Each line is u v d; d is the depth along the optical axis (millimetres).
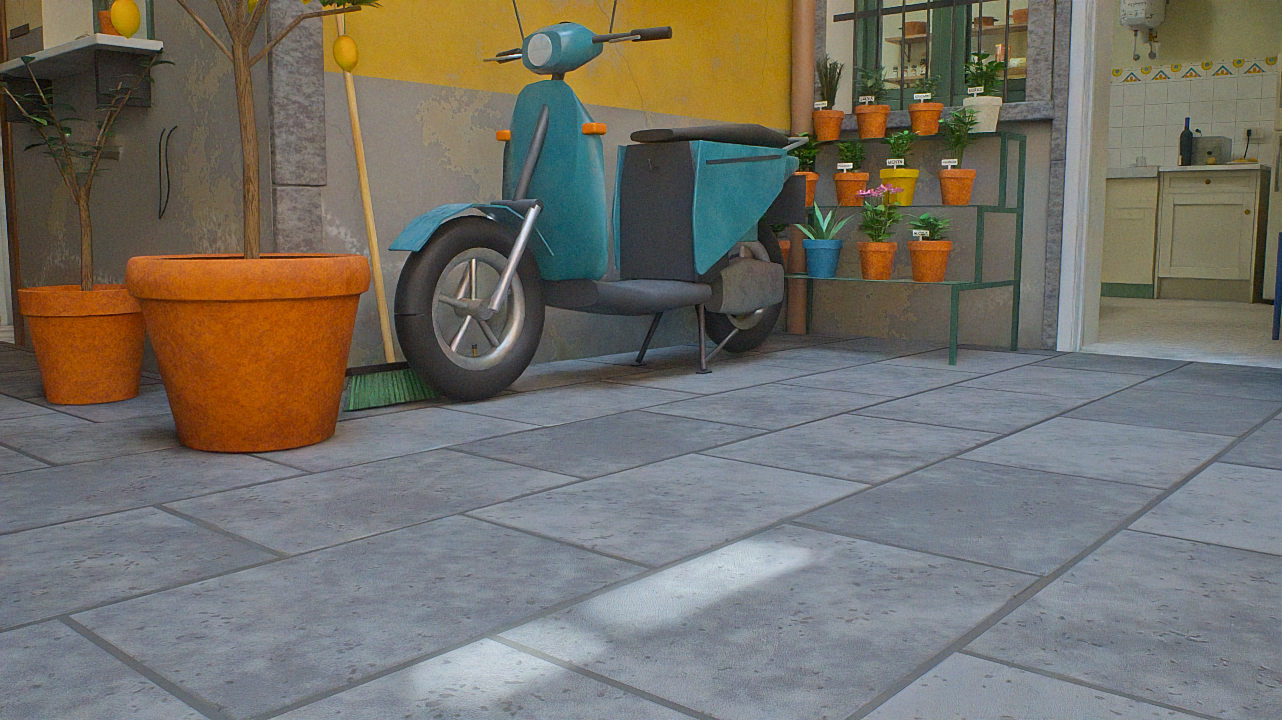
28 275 4040
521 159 3042
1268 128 6906
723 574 1443
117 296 2753
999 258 4166
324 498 1833
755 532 1644
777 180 3572
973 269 4241
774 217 3969
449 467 2074
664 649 1185
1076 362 3695
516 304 2921
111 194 3473
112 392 2812
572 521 1694
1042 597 1347
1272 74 6858
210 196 3032
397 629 1237
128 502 1796
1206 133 7158
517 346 2916
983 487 1917
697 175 3240
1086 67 3880
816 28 4575
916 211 4379
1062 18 3891
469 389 2787
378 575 1427
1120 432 2433
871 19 4697
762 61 4484
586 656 1165
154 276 2073
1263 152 6940
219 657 1150
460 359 2776
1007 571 1449
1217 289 6783
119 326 2783
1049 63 3939
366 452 2206
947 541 1588
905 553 1533
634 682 1098
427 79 3172
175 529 1642
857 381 3235
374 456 2167
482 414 2665
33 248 3980
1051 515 1729
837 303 4667
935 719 1011
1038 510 1760
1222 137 6752
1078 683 1093
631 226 3448
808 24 4496
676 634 1229
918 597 1349
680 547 1558
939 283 3608
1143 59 7385
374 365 2728
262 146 2820
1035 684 1087
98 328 2744
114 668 1120
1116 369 3512
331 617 1272
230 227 2972
